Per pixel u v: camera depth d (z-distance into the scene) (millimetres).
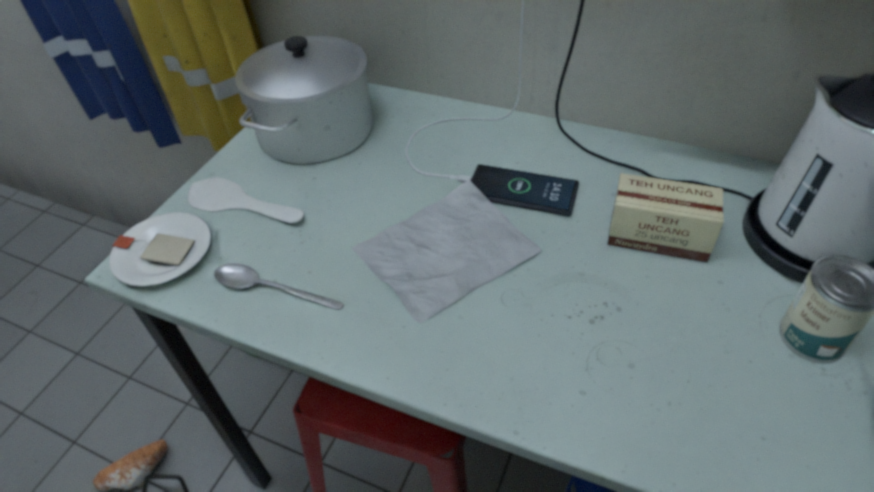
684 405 630
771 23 773
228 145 1008
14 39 1508
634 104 937
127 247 825
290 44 897
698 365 662
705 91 874
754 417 615
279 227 858
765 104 850
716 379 649
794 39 775
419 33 1008
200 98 1270
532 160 934
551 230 824
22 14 1421
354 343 710
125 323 1692
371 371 682
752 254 773
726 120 891
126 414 1485
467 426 629
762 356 665
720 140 918
